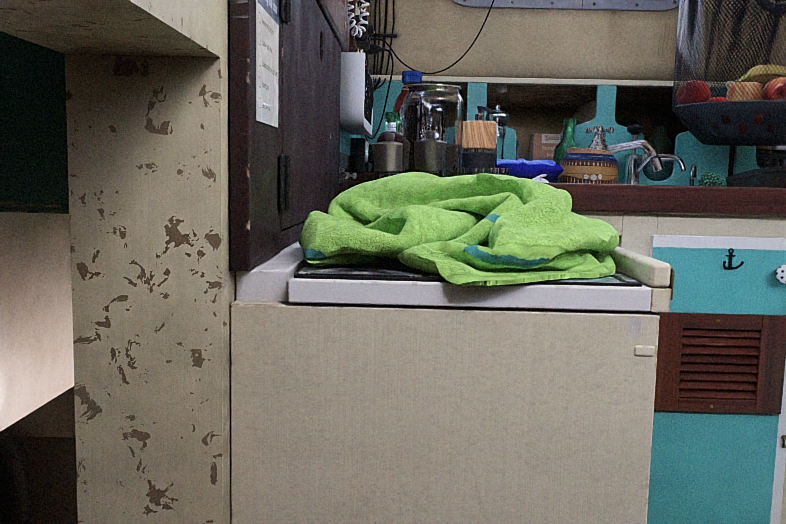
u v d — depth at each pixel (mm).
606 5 1845
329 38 1049
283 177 681
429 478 577
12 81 717
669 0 1842
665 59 1884
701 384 1458
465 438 573
